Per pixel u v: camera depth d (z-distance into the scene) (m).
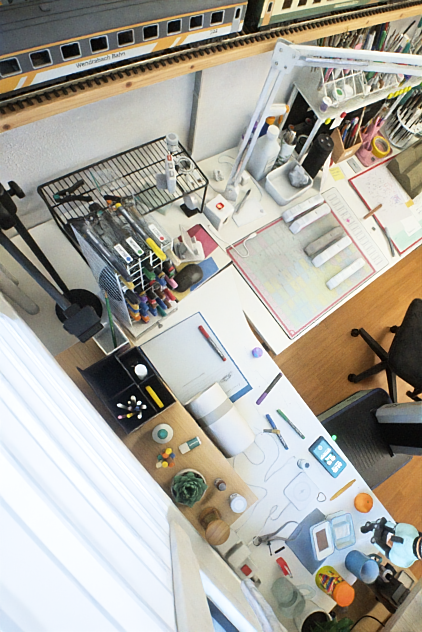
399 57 0.656
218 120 1.029
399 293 2.330
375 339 2.199
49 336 0.878
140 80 0.559
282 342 1.160
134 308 0.728
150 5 0.472
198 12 0.519
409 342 1.668
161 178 0.876
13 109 0.470
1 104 0.464
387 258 1.385
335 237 1.260
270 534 1.007
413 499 2.136
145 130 0.874
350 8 0.767
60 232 0.921
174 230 1.041
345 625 0.872
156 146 0.956
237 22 0.581
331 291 1.255
